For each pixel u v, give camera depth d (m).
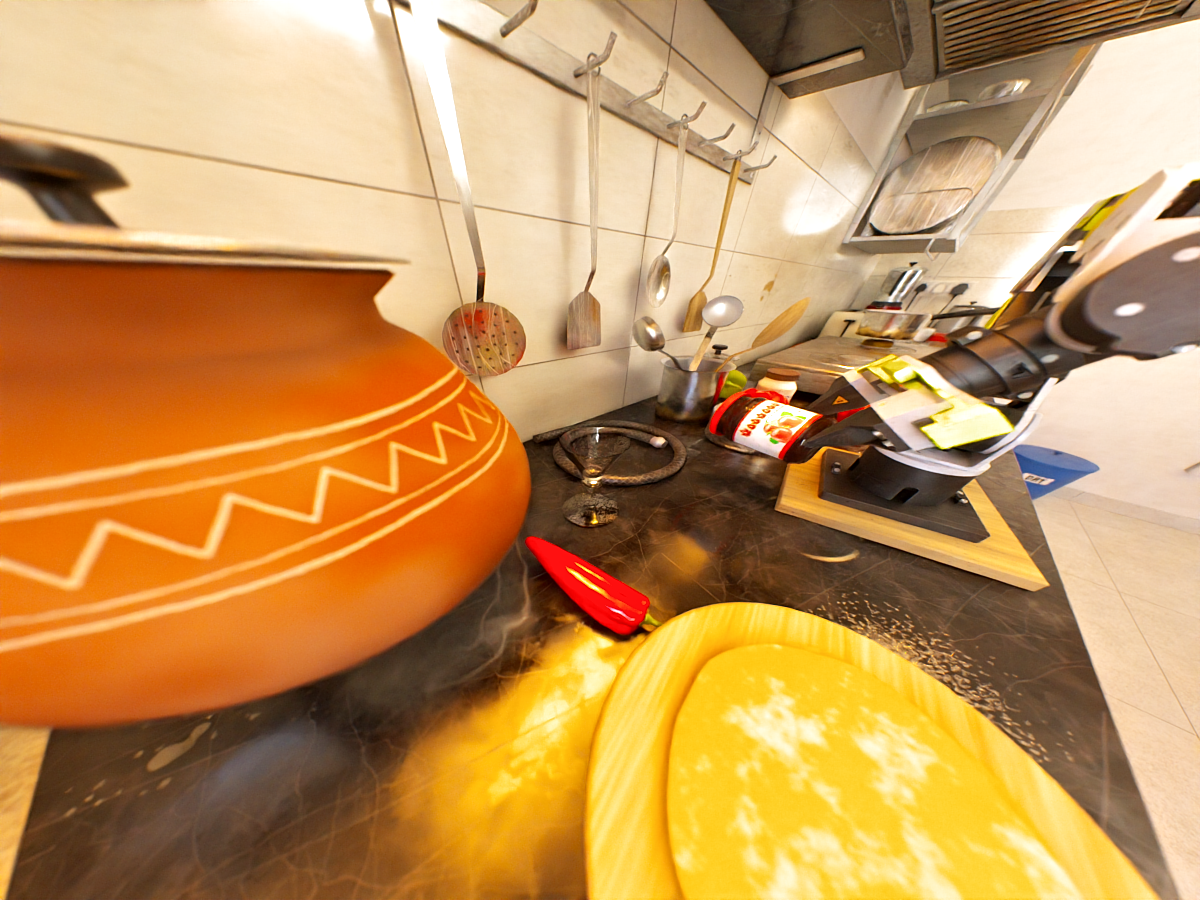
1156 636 0.964
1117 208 0.195
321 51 0.191
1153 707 0.797
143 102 0.164
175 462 0.076
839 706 0.171
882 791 0.143
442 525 0.123
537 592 0.267
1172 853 0.588
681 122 0.356
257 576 0.088
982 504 0.370
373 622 0.113
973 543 0.312
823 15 0.340
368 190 0.237
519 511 0.176
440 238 0.284
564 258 0.379
